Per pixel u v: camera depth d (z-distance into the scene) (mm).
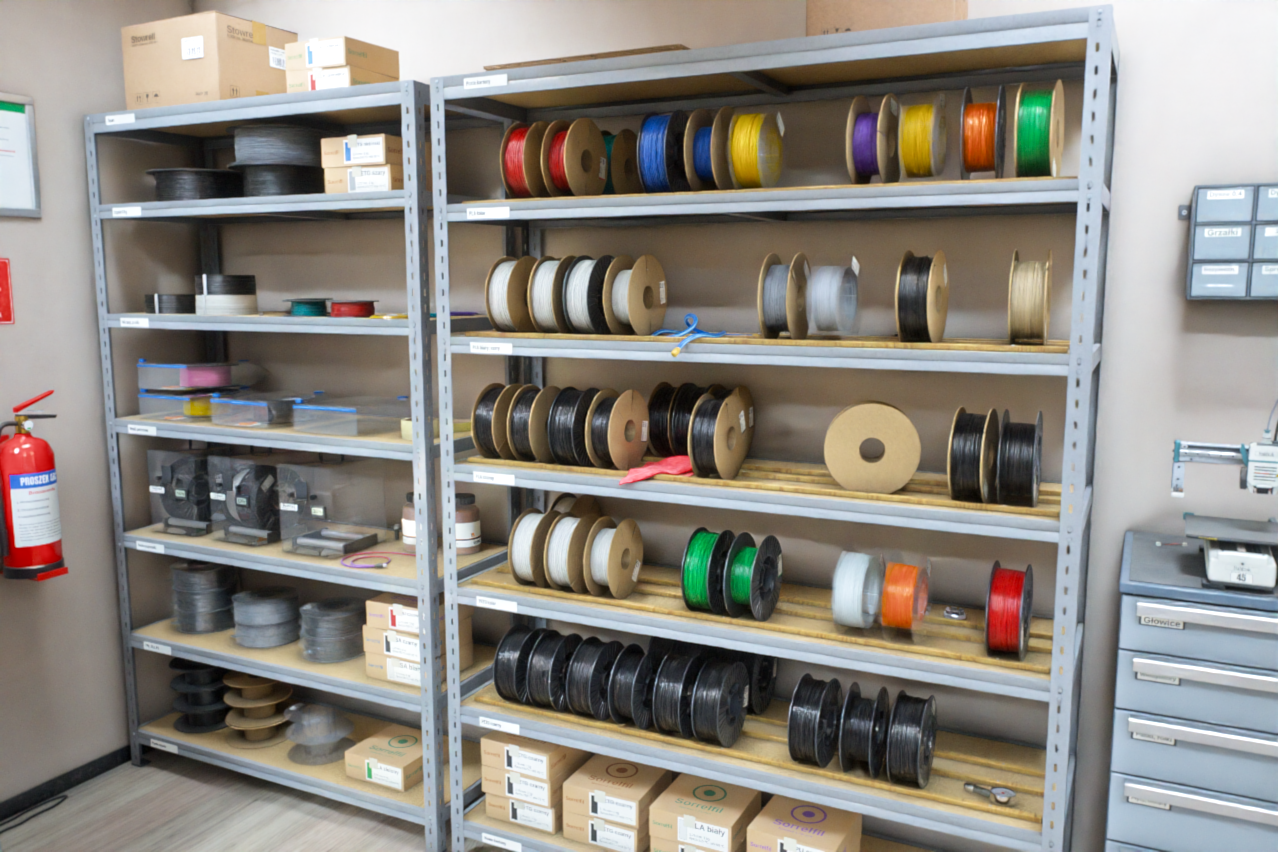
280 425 3023
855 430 2202
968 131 2005
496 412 2563
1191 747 1920
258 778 3231
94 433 3171
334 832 2915
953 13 2042
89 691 3210
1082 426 1932
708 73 2170
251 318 2842
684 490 2318
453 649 2708
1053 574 2415
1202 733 1885
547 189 2520
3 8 2846
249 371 3485
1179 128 2187
